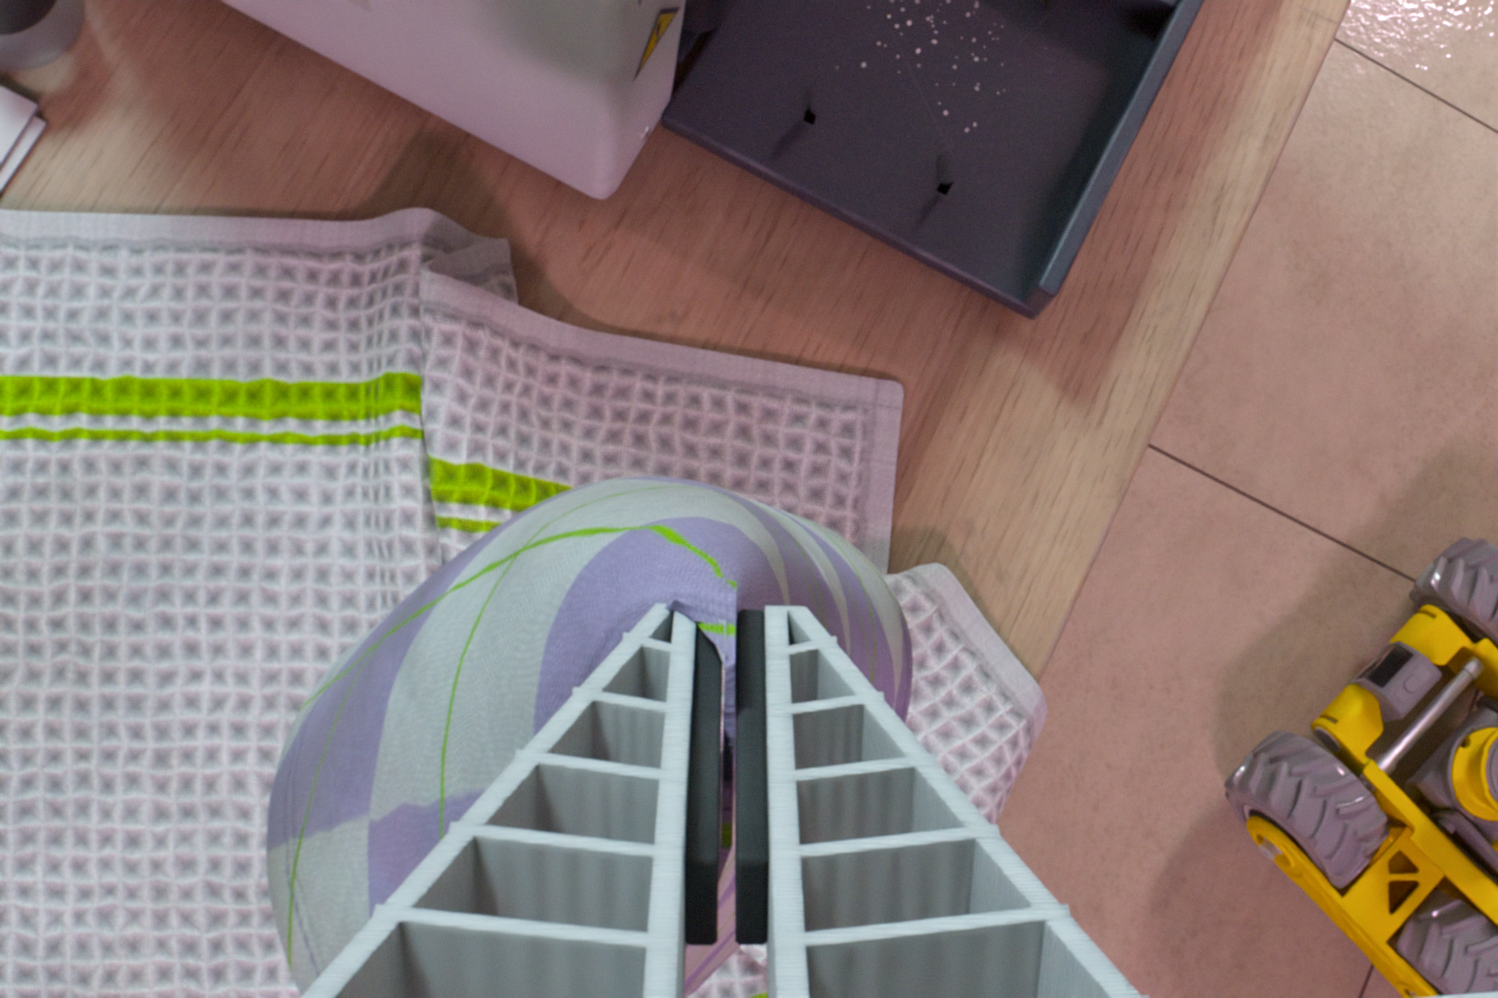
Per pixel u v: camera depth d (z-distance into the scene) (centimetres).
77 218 55.7
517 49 51.1
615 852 10.1
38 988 49.6
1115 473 65.1
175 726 52.9
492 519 55.4
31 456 53.5
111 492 54.0
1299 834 142.7
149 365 55.3
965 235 63.3
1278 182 170.4
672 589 13.7
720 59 62.1
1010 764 61.3
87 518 53.5
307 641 54.8
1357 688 149.2
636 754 12.0
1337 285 169.6
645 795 11.0
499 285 58.5
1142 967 147.9
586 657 14.5
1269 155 70.3
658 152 62.9
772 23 63.0
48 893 50.4
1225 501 160.7
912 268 64.7
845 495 61.6
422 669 19.7
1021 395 64.8
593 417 59.5
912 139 63.6
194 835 52.2
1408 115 176.7
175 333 55.8
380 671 21.9
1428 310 171.9
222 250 56.9
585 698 11.9
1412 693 147.8
